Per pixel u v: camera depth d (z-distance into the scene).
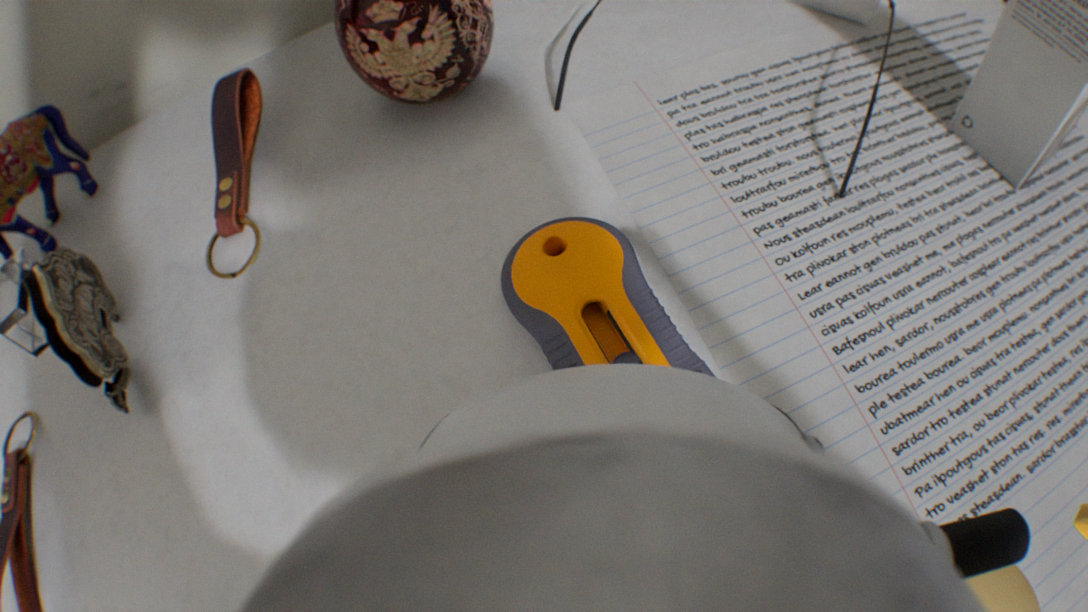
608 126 0.248
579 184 0.234
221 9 0.311
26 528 0.192
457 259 0.225
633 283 0.193
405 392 0.201
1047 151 0.181
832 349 0.183
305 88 0.302
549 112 0.258
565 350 0.186
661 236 0.216
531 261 0.202
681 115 0.245
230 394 0.211
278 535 0.180
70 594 0.175
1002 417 0.160
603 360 0.183
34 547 0.187
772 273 0.201
